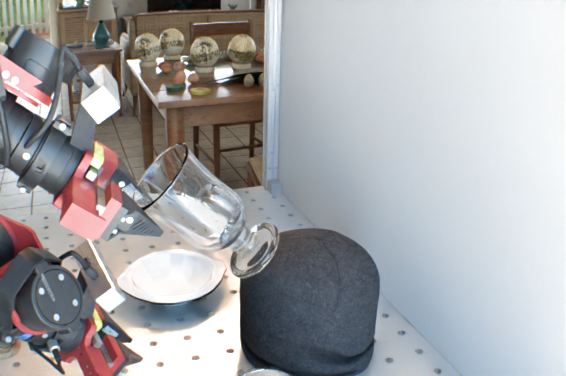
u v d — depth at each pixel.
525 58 0.584
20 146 0.463
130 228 0.511
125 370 0.770
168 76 2.398
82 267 0.584
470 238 0.718
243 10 4.533
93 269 0.564
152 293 0.939
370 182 0.956
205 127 4.293
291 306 0.705
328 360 0.737
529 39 0.573
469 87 0.684
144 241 1.122
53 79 0.474
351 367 0.754
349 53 0.967
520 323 0.638
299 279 0.710
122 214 0.479
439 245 0.787
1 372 0.733
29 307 0.482
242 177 3.363
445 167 0.754
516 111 0.610
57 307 0.500
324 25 1.042
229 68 2.573
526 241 0.618
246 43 2.495
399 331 0.866
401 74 0.826
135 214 0.506
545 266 0.592
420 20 0.760
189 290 0.952
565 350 0.567
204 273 0.969
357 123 0.974
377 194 0.939
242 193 1.357
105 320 0.648
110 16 4.279
